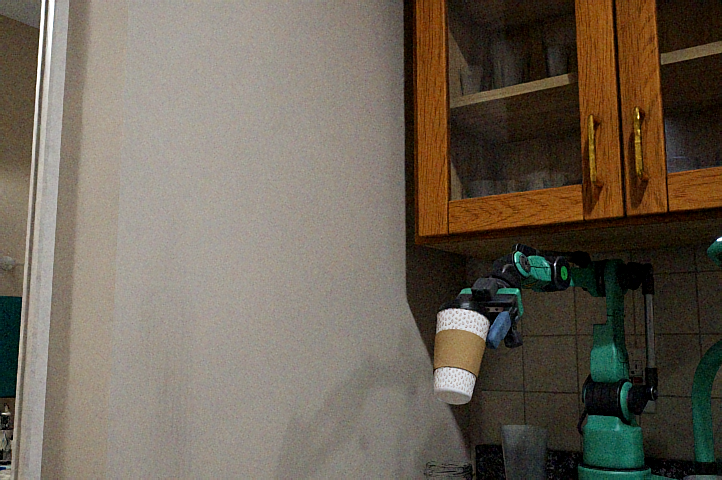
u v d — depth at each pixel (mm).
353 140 1240
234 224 987
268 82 1069
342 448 1144
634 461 1142
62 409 848
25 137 2826
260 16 1066
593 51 1112
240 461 960
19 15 2793
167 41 915
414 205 1393
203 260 935
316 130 1156
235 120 1005
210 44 977
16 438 873
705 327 1268
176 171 910
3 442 2378
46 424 862
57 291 881
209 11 981
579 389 1377
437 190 1237
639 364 1317
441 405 1416
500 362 1473
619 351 1188
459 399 811
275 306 1041
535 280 1028
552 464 1377
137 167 861
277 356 1036
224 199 975
